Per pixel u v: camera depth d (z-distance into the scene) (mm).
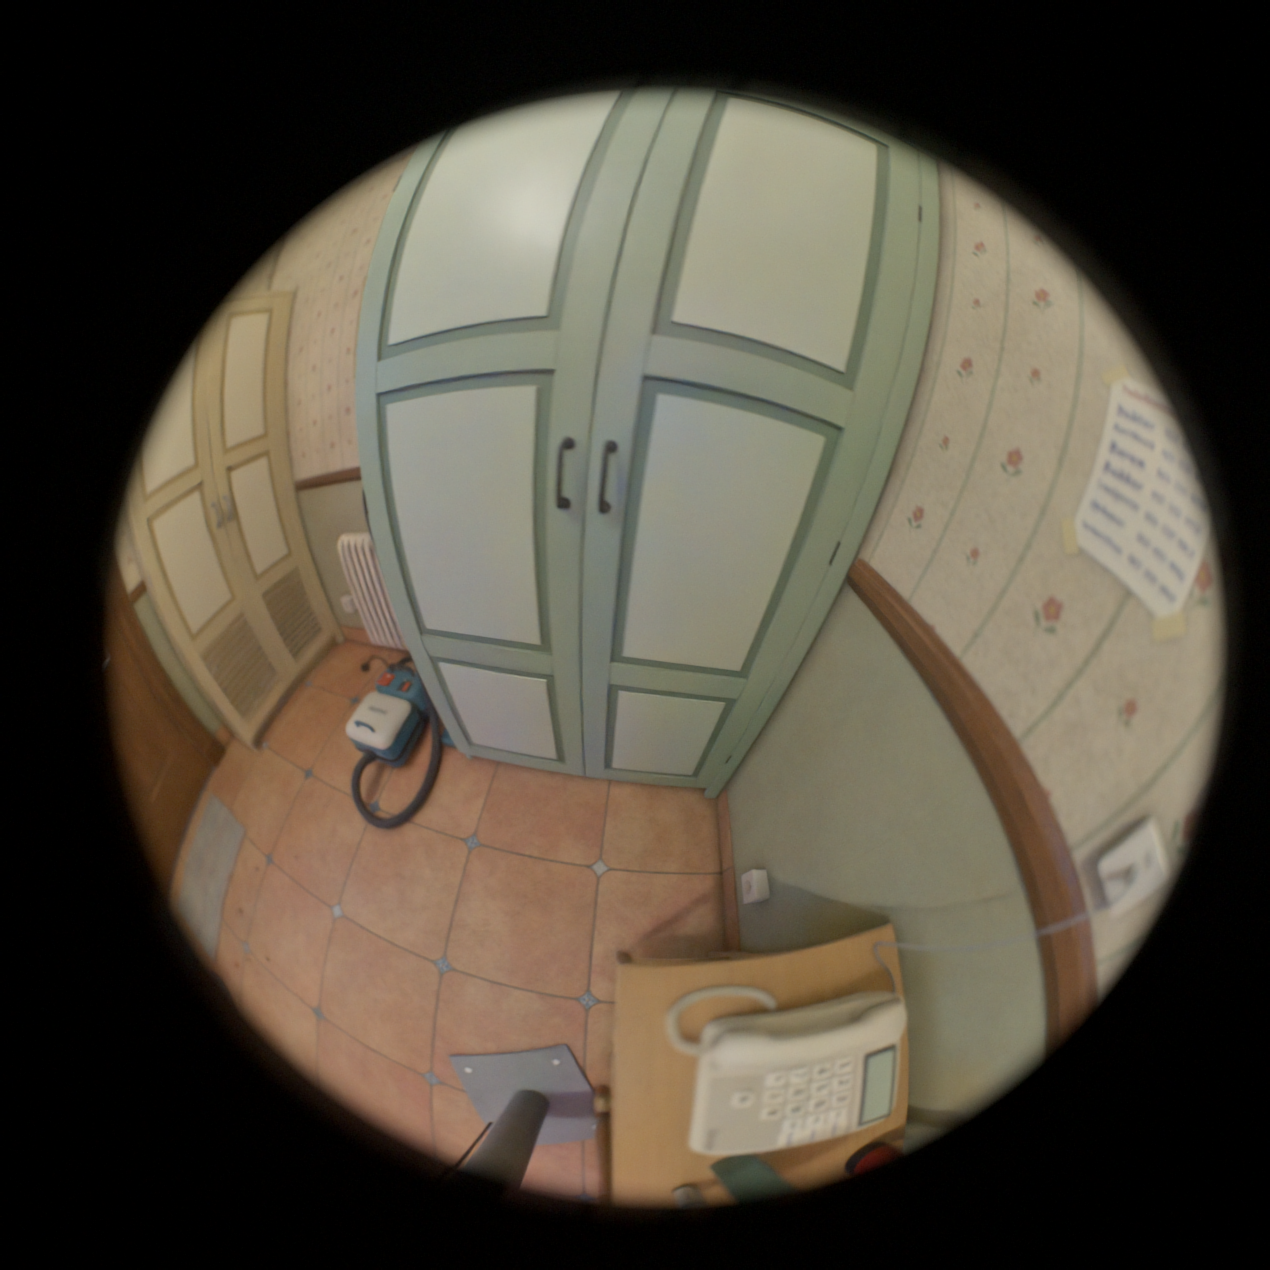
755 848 756
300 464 700
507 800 999
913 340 260
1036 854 122
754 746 913
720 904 840
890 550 440
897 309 231
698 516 501
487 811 947
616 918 765
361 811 724
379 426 354
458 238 149
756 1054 118
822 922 408
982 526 255
